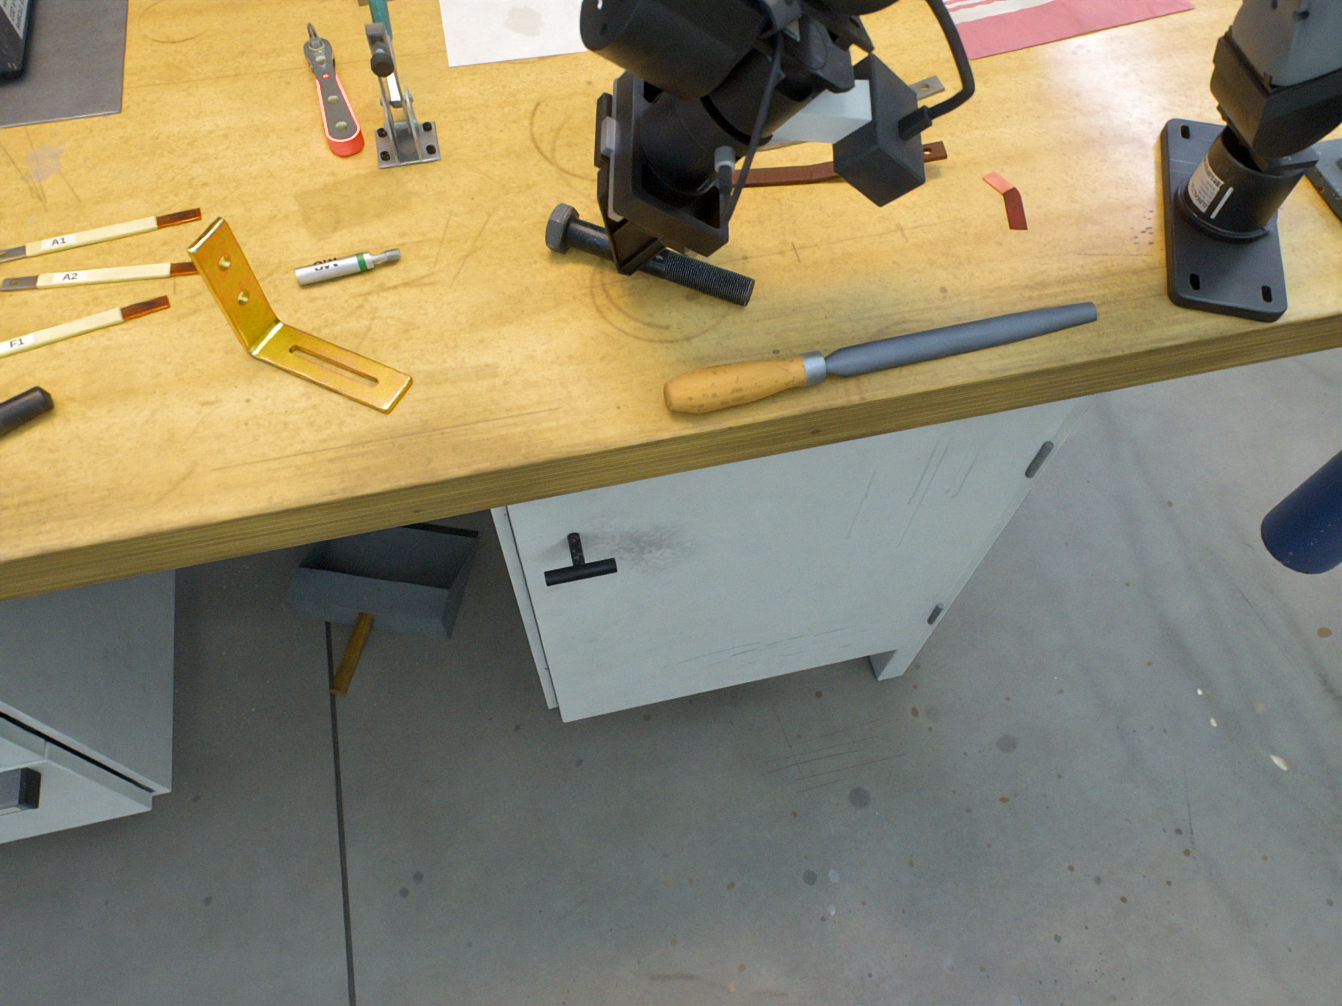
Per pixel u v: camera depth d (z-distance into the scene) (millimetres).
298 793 1319
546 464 596
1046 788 1344
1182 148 727
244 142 724
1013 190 714
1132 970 1233
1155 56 797
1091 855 1301
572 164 720
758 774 1345
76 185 699
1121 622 1470
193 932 1232
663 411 612
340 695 1333
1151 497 1580
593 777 1338
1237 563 1524
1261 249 677
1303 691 1422
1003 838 1310
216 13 799
